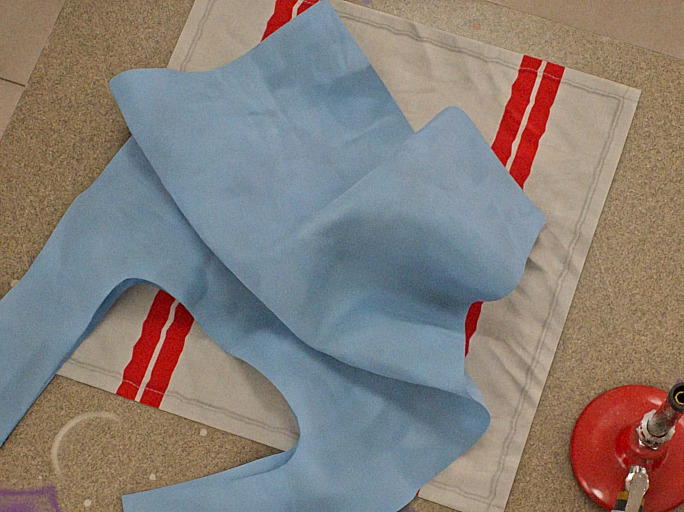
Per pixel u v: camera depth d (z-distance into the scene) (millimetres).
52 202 819
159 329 795
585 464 761
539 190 819
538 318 796
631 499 714
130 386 786
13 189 822
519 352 790
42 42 1796
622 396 771
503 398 783
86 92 840
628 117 833
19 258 809
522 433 777
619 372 788
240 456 775
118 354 791
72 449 776
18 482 771
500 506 765
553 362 790
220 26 851
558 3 1810
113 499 768
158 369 789
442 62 844
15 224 815
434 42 848
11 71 1784
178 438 778
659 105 836
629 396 771
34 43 1795
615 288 803
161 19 854
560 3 1810
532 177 821
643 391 773
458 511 766
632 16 1805
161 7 856
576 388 786
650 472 754
